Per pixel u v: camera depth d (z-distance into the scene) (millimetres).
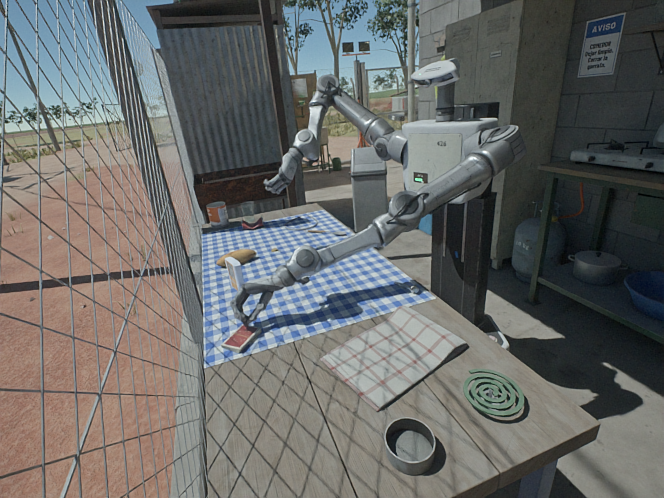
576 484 1204
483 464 563
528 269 2345
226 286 1214
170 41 2932
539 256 2061
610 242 2164
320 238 1548
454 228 1478
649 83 1808
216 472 594
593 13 1981
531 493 716
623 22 1852
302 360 832
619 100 1951
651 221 1480
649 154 1578
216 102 3216
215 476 588
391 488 543
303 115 6492
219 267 1366
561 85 2231
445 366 769
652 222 1478
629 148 1736
